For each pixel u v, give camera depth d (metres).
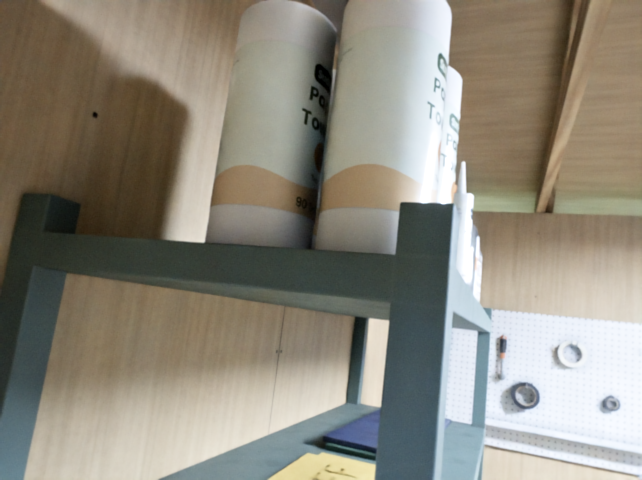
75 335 0.569
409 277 0.335
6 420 0.449
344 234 0.427
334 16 1.482
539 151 2.114
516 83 1.864
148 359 0.689
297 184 0.486
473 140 2.157
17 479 0.463
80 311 0.574
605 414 1.977
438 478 0.324
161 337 0.713
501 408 2.118
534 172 2.224
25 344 0.463
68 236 0.459
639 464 1.904
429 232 0.336
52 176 0.530
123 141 0.623
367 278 0.345
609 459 1.942
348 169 0.438
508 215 2.293
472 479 0.898
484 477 2.112
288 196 0.478
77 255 0.450
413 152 0.434
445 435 1.254
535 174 2.233
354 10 0.478
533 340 2.126
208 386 0.834
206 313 0.817
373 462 0.931
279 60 0.493
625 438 1.937
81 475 0.588
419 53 0.449
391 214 0.421
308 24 0.508
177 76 0.716
